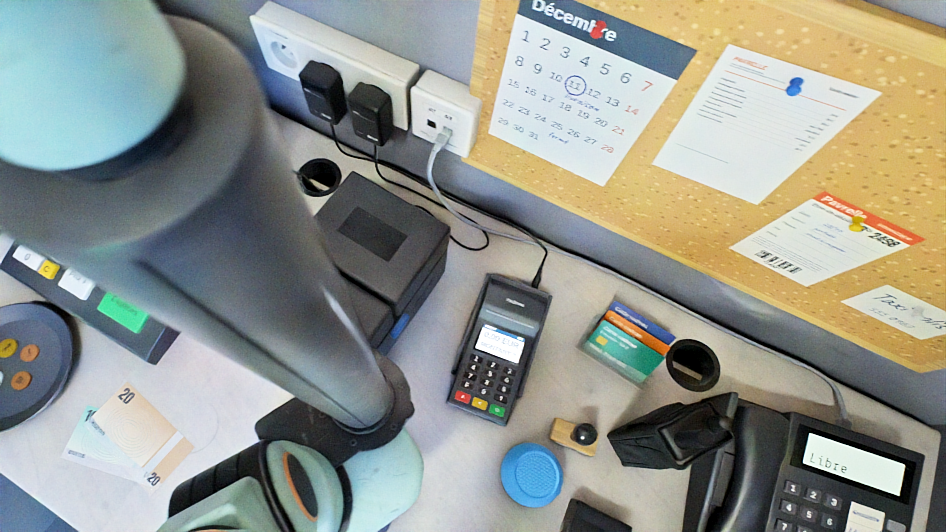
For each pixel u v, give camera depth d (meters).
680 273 0.652
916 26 0.301
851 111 0.357
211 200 0.081
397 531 0.574
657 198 0.536
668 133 0.457
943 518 0.579
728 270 0.577
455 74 0.553
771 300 0.583
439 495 0.589
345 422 0.373
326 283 0.151
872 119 0.355
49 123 0.065
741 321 0.674
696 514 0.551
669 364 0.644
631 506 0.583
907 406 0.644
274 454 0.314
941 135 0.341
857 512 0.529
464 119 0.548
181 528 0.238
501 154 0.611
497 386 0.596
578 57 0.436
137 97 0.070
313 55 0.592
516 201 0.708
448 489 0.591
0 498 0.996
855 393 0.630
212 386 0.638
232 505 0.242
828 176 0.411
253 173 0.088
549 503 0.585
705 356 0.658
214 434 0.616
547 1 0.406
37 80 0.059
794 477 0.540
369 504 0.417
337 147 0.776
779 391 0.631
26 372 0.639
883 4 0.308
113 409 0.628
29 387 0.634
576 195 0.604
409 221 0.569
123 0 0.063
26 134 0.065
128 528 0.577
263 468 0.298
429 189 0.747
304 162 0.766
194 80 0.089
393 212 0.573
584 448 0.591
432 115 0.572
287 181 0.106
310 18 0.595
